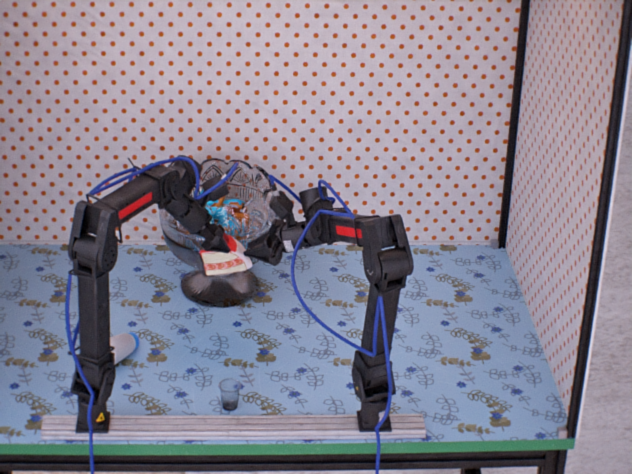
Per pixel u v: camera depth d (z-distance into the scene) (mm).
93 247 2640
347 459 2879
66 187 3454
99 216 2649
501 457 2907
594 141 2740
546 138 3147
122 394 2952
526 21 3323
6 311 3226
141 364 3057
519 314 3311
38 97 3341
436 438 2860
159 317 3234
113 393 2954
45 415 2836
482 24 3339
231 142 3432
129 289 3341
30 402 2909
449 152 3487
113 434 2799
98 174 3444
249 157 3454
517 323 3274
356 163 3482
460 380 3053
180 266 3450
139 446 2802
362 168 3489
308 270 3459
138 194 2729
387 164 3489
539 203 3217
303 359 3103
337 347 3153
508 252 3563
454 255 3557
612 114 2546
